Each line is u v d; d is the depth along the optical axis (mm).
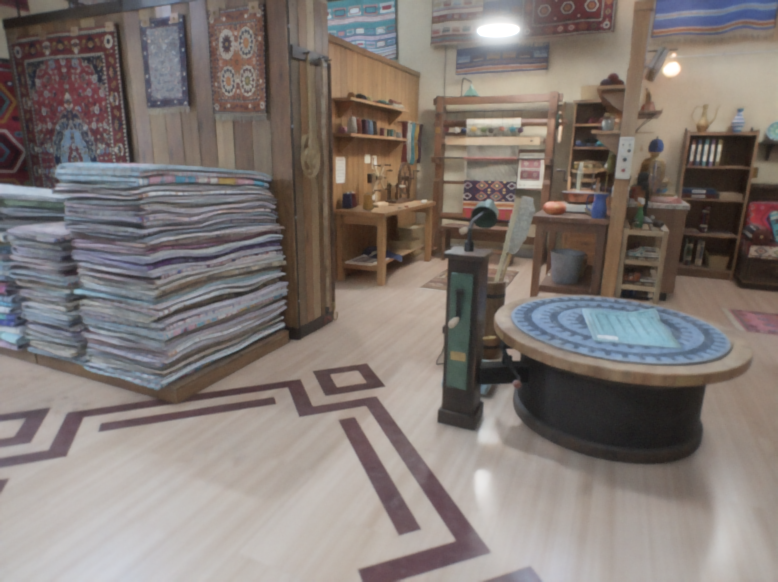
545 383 2224
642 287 3851
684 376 1833
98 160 3787
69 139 3867
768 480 1965
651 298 4193
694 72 5237
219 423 2335
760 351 3298
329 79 3289
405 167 6379
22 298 2892
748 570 1532
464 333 2193
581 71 5669
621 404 2030
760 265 4779
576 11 5512
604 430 2079
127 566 1520
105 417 2378
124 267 2366
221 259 2714
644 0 3429
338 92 4715
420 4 6243
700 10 5054
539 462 2063
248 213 2937
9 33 3917
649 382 1847
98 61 3565
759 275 4800
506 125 5842
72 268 2670
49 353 2815
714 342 2125
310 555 1569
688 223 5552
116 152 3680
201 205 2616
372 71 5282
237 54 3070
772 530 1700
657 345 2057
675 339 2123
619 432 2061
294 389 2683
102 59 3544
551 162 5699
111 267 2427
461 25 6041
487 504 1809
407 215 6622
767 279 4775
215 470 1987
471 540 1637
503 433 2277
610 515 1761
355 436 2238
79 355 2765
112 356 2588
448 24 6100
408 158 6235
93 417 2376
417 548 1602
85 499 1813
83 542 1612
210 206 2673
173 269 2407
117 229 2332
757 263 4780
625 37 5422
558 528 1696
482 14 5932
